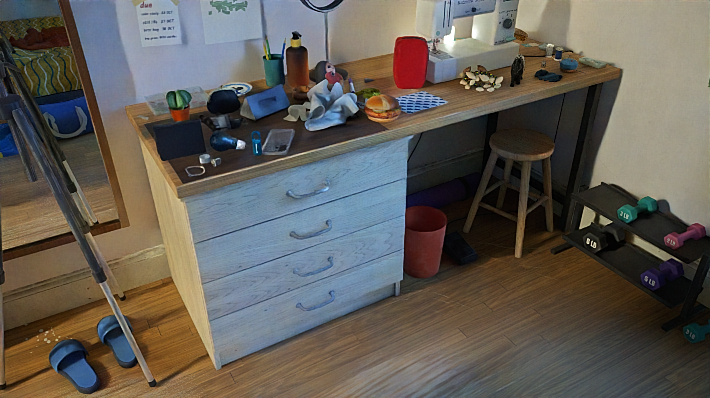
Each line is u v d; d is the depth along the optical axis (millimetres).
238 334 1880
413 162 2777
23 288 2080
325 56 2271
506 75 2151
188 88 2052
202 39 1998
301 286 1929
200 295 1780
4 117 1488
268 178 1661
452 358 1964
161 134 1572
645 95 2159
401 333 2066
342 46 2289
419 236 2197
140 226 2205
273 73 2053
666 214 2221
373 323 2110
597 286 2270
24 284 2081
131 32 1874
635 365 1931
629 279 2159
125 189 2107
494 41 2169
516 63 1986
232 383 1886
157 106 1936
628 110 2239
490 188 2545
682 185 2131
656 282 2080
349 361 1958
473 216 2542
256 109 1826
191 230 1611
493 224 2642
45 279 2112
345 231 1911
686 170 2101
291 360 1965
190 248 1693
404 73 2017
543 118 2630
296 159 1633
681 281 2153
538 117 2655
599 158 2420
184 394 1852
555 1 2397
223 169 1559
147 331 2093
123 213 2115
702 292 2166
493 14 2125
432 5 1968
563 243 2512
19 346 2043
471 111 1897
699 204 2094
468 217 2554
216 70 2074
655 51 2079
